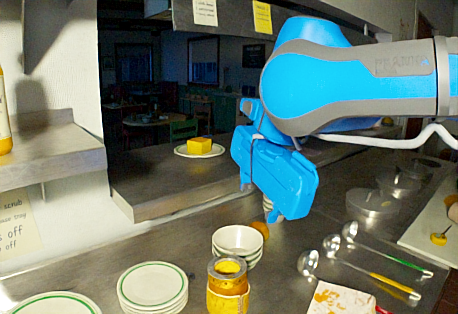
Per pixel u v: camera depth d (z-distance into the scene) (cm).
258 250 77.5
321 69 23.8
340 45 32.5
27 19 47.7
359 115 22.9
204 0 69.8
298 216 41.7
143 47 854.0
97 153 40.9
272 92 27.3
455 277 186.9
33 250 60.7
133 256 78.2
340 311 54.2
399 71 19.2
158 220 84.0
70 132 50.6
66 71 56.6
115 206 73.6
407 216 107.9
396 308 62.2
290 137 40.6
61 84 56.7
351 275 76.0
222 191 77.0
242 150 51.6
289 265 81.5
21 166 33.8
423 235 91.2
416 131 267.9
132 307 58.8
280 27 89.8
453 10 288.3
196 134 358.1
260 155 44.7
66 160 38.0
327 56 23.5
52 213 62.4
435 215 104.9
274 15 87.4
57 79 55.8
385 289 69.3
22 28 38.3
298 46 25.7
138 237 77.8
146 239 79.7
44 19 50.0
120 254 75.2
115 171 80.9
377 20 143.3
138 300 60.3
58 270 63.9
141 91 864.0
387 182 134.4
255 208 108.2
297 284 73.5
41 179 36.1
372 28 153.8
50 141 44.2
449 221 99.5
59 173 37.7
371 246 89.2
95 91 62.3
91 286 69.2
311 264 79.4
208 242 92.6
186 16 67.4
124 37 800.9
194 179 76.5
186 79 803.1
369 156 172.0
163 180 75.4
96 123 64.6
